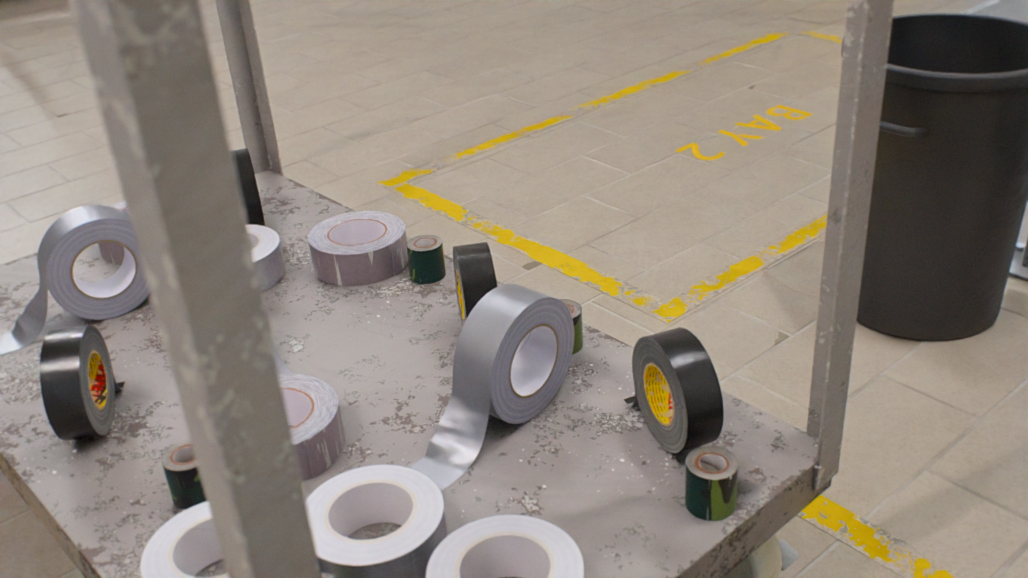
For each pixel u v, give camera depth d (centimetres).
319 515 93.7
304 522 58.1
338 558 89.0
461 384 107.3
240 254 49.4
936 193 143.2
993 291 153.4
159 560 90.0
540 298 107.2
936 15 157.1
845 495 128.2
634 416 111.7
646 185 210.5
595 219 198.6
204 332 49.5
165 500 104.4
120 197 221.6
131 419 116.8
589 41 298.0
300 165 230.8
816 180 207.8
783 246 184.5
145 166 44.9
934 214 144.9
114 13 41.6
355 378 121.2
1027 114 137.6
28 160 243.6
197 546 94.5
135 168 45.9
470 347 105.7
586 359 121.7
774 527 101.8
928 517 124.0
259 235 144.1
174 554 91.1
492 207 206.0
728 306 168.5
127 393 121.4
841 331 96.5
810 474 103.4
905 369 150.3
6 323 137.3
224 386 51.3
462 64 286.7
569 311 112.1
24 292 144.5
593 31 306.4
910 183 144.1
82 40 44.8
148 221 47.3
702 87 258.8
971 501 125.9
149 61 43.3
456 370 107.2
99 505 104.4
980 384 146.1
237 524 55.4
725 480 94.9
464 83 272.6
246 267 49.9
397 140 240.3
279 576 58.1
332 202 164.3
